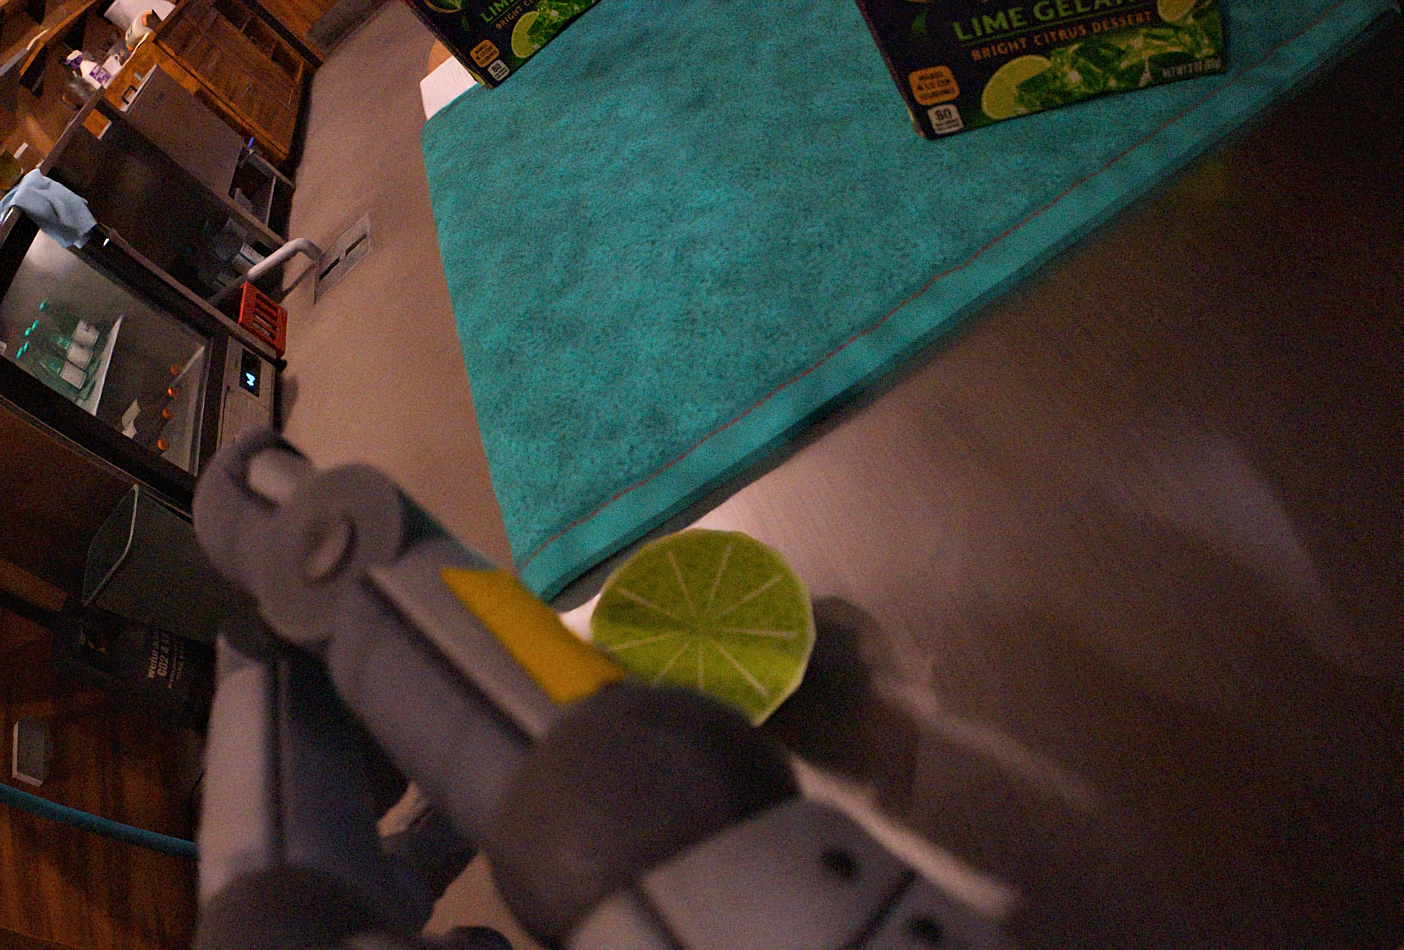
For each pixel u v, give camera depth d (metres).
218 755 0.059
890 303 0.169
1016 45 0.153
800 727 0.143
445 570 0.060
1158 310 0.140
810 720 0.142
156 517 1.277
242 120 2.526
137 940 1.105
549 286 0.230
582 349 0.210
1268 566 0.110
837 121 0.204
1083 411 0.141
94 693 1.405
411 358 1.652
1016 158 0.169
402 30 3.025
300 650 0.079
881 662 0.141
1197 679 0.110
